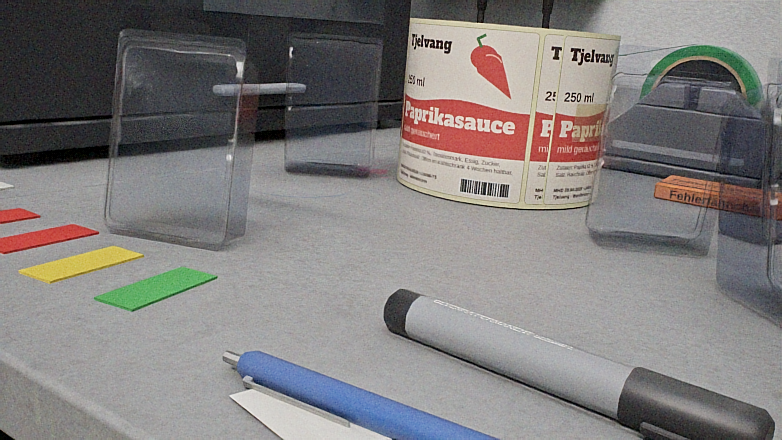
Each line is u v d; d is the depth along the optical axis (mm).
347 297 324
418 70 527
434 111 517
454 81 503
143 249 364
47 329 268
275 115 693
